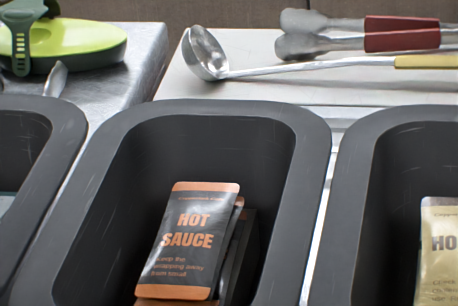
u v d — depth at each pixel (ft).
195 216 1.679
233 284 1.665
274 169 1.818
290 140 1.761
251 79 4.316
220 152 1.836
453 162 1.771
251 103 1.833
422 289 1.506
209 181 1.862
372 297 1.581
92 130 3.972
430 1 8.386
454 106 1.779
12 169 1.919
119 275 1.720
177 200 1.723
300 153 1.705
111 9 8.873
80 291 1.577
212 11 8.732
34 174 1.713
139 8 8.827
